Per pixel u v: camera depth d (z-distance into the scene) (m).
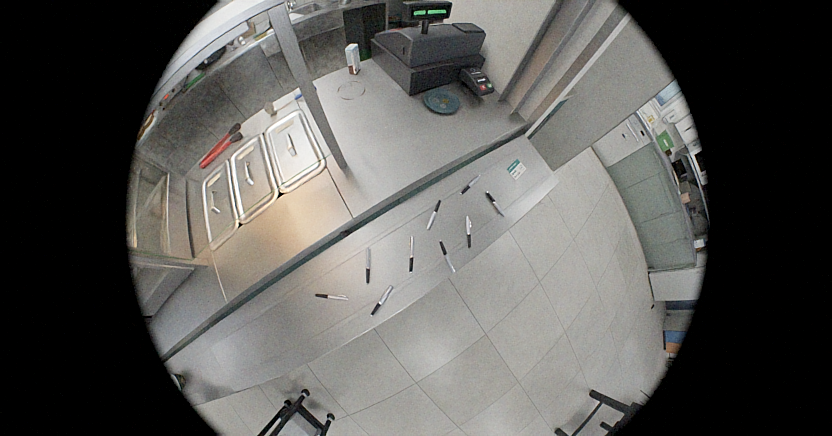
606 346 1.276
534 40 0.372
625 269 1.554
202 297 0.351
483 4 0.425
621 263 1.566
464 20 0.541
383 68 0.626
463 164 0.712
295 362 0.403
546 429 0.988
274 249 0.433
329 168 0.508
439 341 1.217
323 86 0.593
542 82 0.485
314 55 1.124
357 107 0.575
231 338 0.380
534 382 1.158
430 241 0.542
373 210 0.524
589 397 1.091
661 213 1.236
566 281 1.429
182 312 0.312
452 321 1.264
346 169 0.512
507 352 1.227
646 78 0.365
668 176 1.009
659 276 1.357
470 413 1.057
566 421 1.007
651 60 0.280
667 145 0.928
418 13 0.347
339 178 0.504
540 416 1.045
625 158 1.523
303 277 0.476
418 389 1.098
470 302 1.312
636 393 1.039
